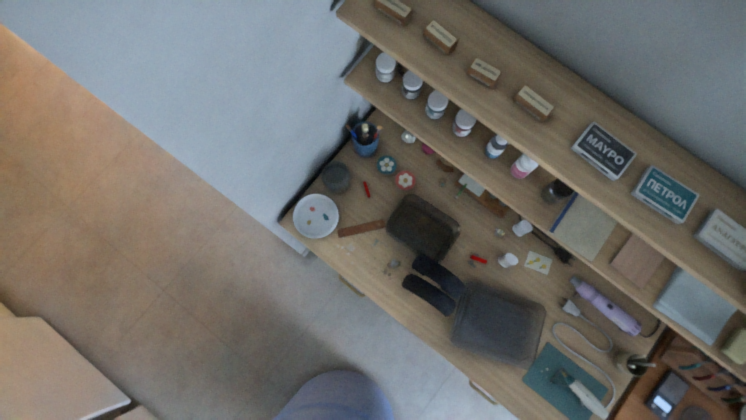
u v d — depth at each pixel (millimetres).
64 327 2042
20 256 2103
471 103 782
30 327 1878
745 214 747
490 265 1352
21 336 1780
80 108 2248
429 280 1342
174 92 621
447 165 1411
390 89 1055
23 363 1647
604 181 756
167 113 637
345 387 1598
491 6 800
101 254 2108
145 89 572
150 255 2108
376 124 1436
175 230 2132
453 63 796
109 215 2144
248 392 1994
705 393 1299
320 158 1356
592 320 1323
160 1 503
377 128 1249
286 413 1275
